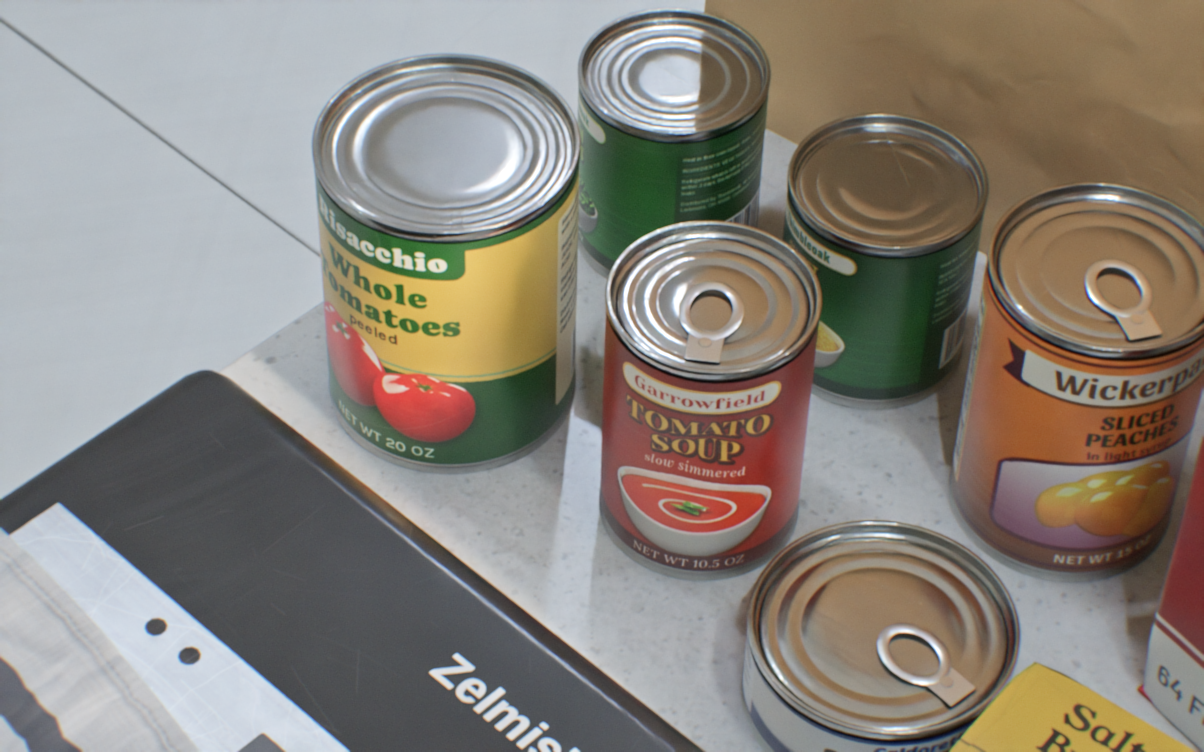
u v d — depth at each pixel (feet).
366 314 3.046
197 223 7.790
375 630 2.710
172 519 2.800
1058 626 3.060
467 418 3.129
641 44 3.327
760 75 3.294
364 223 2.946
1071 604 3.081
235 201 7.853
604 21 8.411
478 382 3.090
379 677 2.672
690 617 3.060
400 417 3.140
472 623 2.718
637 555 3.103
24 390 7.351
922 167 3.190
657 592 3.083
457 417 3.126
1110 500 3.004
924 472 3.209
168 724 2.623
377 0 8.459
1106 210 2.991
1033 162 3.331
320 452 2.877
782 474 3.019
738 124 3.228
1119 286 2.910
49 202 7.838
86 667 2.666
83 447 2.871
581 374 3.304
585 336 3.347
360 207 2.958
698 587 3.089
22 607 2.714
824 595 2.940
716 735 2.954
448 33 8.361
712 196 3.290
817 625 2.913
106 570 2.752
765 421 2.931
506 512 3.158
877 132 3.228
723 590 3.087
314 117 8.096
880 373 3.229
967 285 3.205
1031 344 2.876
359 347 3.097
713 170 3.260
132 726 2.620
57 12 8.397
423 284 2.975
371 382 3.124
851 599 2.937
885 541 2.991
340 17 8.402
